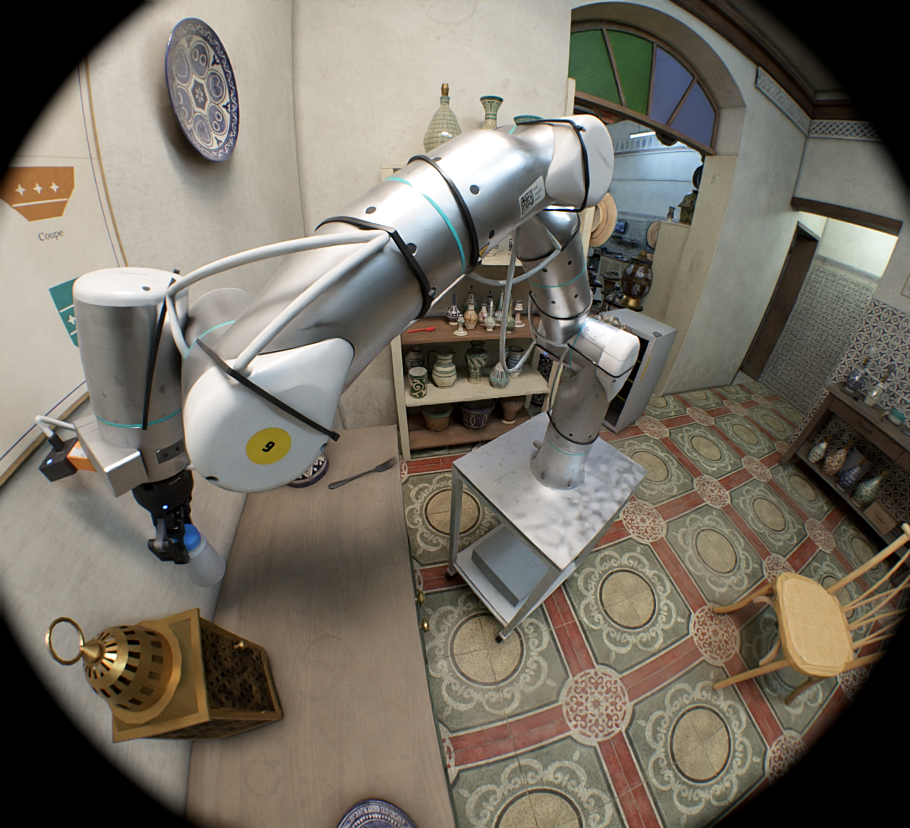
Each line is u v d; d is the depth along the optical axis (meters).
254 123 0.628
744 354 2.665
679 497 1.633
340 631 0.424
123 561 0.249
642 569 1.264
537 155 0.202
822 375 2.170
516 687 0.871
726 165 1.429
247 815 0.152
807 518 1.325
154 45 0.195
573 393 0.589
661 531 1.441
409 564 0.548
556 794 0.522
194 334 0.181
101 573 0.208
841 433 1.480
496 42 0.897
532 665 0.942
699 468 1.835
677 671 0.823
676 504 1.589
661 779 0.488
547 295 0.455
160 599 0.292
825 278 1.947
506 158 0.189
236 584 0.461
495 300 1.752
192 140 0.350
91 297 0.119
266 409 0.150
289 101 0.860
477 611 1.148
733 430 2.201
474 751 0.673
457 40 0.874
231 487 0.156
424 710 0.328
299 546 0.556
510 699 0.833
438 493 1.704
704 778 0.439
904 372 0.926
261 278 0.825
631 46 1.053
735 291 2.085
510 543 1.122
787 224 1.726
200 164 0.433
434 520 1.550
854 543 1.051
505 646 1.015
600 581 1.237
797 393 2.518
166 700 0.144
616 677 0.858
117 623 0.203
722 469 1.810
